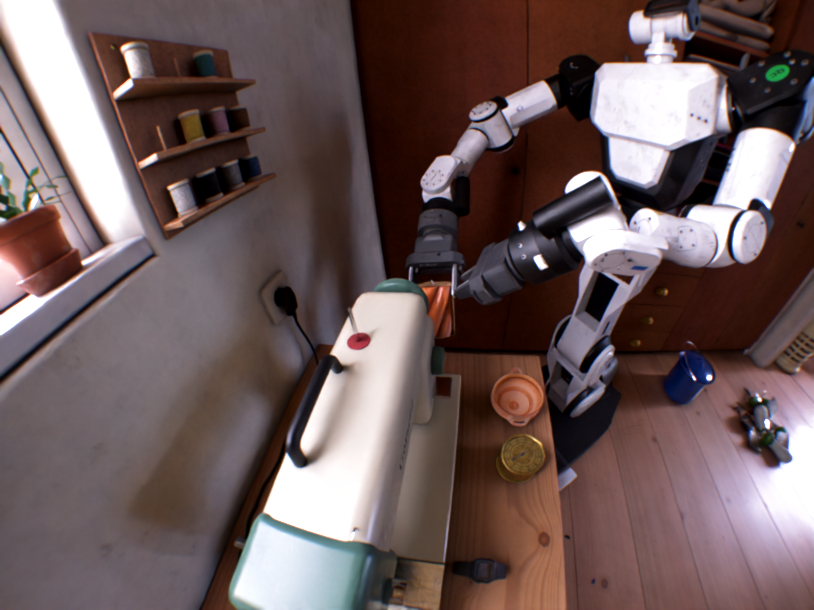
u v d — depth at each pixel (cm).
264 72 35.5
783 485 57.3
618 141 41.9
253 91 34.5
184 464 26.7
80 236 21.2
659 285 106.8
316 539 13.9
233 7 23.8
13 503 7.6
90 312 16.6
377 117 85.7
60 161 16.6
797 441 67.7
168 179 23.5
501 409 45.3
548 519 32.5
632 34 29.1
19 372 10.0
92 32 9.9
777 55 13.8
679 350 136.9
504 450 39.3
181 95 21.6
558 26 54.5
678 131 29.3
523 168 90.0
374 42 67.3
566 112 73.1
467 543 31.6
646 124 34.0
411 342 29.3
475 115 57.1
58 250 14.5
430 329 36.4
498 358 60.3
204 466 30.1
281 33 35.9
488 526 33.3
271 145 43.1
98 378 17.0
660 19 23.4
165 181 23.2
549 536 30.3
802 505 47.7
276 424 49.8
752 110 18.6
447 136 87.4
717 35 40.2
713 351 130.5
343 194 78.5
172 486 23.9
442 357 35.8
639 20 26.1
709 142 29.8
